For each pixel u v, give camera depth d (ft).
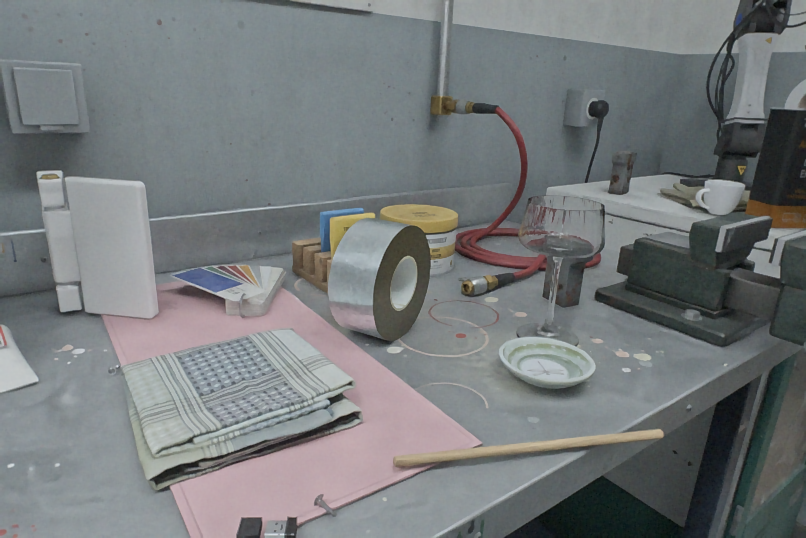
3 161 2.263
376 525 1.196
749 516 3.456
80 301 2.170
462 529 1.220
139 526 1.168
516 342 1.935
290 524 1.141
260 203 2.988
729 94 4.757
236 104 2.762
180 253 2.706
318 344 1.991
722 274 2.185
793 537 4.870
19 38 2.183
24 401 1.593
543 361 1.894
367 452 1.415
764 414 3.062
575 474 1.472
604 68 4.423
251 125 2.838
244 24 2.678
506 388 1.771
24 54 2.207
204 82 2.643
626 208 3.525
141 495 1.254
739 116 4.035
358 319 1.926
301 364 1.681
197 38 2.570
